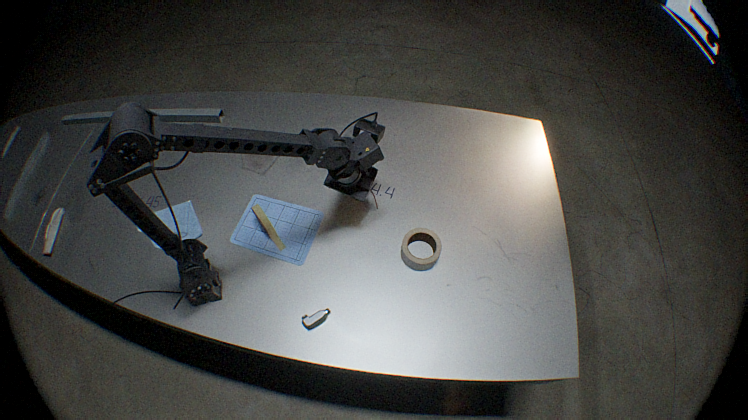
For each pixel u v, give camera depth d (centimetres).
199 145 47.8
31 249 83.5
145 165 106.9
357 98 125.0
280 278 85.1
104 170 37.5
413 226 94.4
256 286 83.6
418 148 110.8
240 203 98.0
